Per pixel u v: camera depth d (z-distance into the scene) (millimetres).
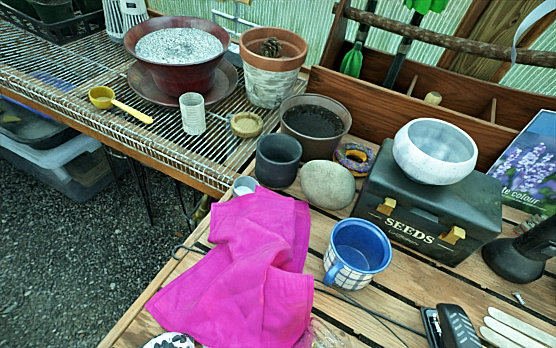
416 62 820
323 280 501
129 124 792
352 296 540
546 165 652
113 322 1210
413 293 556
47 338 1168
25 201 1520
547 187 670
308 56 1047
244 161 734
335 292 541
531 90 835
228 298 486
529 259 564
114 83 931
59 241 1402
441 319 478
